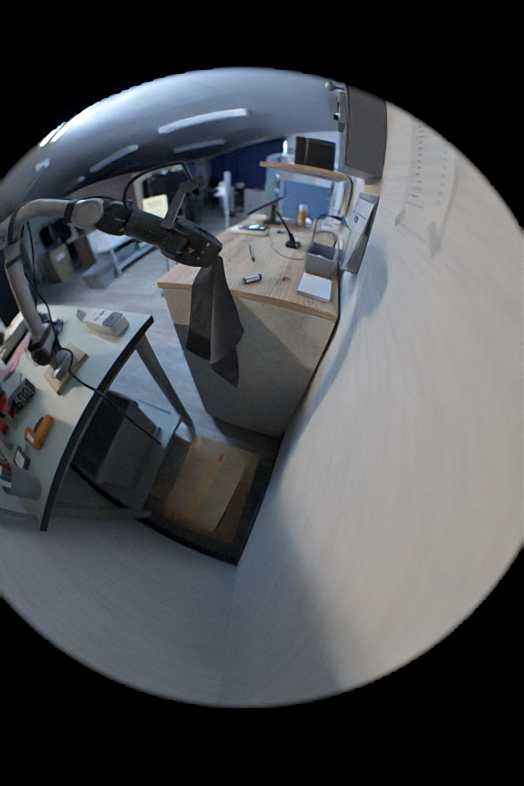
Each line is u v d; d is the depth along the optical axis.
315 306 0.410
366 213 0.221
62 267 2.566
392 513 0.083
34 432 0.329
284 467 0.637
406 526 0.065
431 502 0.056
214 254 0.375
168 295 0.516
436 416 0.076
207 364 0.755
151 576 0.377
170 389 0.874
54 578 0.117
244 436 1.213
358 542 0.100
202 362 0.755
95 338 0.518
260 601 0.200
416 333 0.111
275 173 2.136
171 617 0.214
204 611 0.287
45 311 0.677
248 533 0.851
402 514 0.074
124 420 0.707
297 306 0.420
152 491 1.024
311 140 0.231
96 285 2.164
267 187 2.577
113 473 0.697
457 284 0.058
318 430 0.362
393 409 0.129
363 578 0.069
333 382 0.355
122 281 2.274
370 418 0.167
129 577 0.312
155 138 1.106
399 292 0.142
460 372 0.060
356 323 0.283
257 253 0.557
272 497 0.640
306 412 0.572
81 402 0.404
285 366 0.612
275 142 1.814
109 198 0.223
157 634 0.134
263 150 2.216
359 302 0.282
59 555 0.201
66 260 2.574
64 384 0.420
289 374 0.638
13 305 1.478
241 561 0.673
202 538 0.898
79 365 0.455
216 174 4.762
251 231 0.653
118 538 0.517
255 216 0.885
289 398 0.758
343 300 0.416
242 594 0.331
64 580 0.135
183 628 0.186
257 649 0.084
